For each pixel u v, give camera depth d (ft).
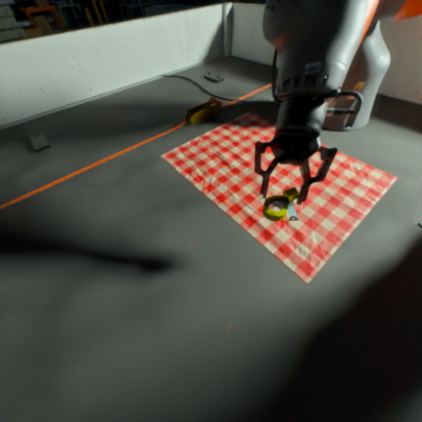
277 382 0.939
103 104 3.055
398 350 0.990
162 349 1.044
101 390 0.954
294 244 1.385
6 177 2.035
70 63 2.807
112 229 1.551
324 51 0.849
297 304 1.146
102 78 3.157
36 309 1.204
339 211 1.543
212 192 1.744
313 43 0.854
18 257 1.437
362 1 0.789
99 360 1.028
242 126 2.423
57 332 1.120
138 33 3.107
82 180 1.943
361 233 1.415
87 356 1.042
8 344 1.095
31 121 2.815
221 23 3.868
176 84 3.424
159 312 1.158
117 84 3.344
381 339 1.022
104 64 3.065
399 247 1.333
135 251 1.419
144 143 2.290
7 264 1.406
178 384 0.953
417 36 2.242
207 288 1.229
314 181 1.060
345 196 1.636
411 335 1.026
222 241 1.433
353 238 1.393
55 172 2.045
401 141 2.071
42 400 0.942
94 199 1.769
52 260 1.408
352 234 1.414
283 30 0.869
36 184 1.941
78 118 2.798
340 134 2.210
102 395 0.942
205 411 0.890
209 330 1.087
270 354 1.007
